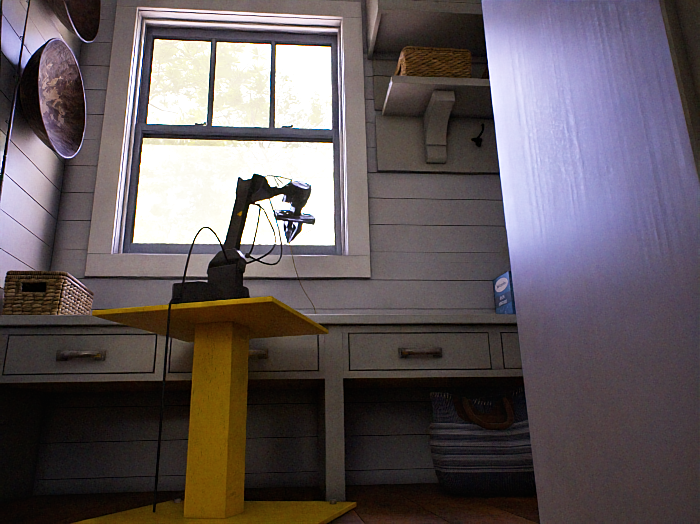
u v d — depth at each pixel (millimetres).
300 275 2245
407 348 1710
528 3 318
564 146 274
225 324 1350
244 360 1392
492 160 2478
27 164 1992
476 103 2421
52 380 1619
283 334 1550
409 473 2078
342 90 2563
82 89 2167
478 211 2421
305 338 1719
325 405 1665
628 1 223
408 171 2435
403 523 1198
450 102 2320
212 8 2584
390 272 2303
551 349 286
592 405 247
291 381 1807
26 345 1641
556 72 283
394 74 2505
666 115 199
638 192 215
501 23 359
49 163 2171
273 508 1369
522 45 325
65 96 2140
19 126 1934
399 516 1295
